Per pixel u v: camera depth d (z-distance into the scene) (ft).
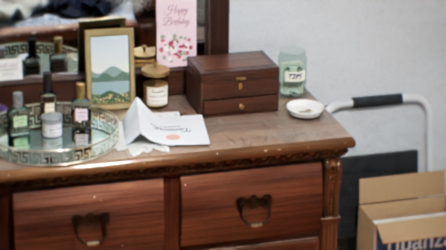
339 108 13.933
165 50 13.042
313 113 12.534
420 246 13.377
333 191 12.418
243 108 12.679
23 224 11.607
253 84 12.659
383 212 13.670
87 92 12.669
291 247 12.472
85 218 11.753
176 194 12.062
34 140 11.941
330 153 12.277
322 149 12.157
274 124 12.486
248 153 11.952
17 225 11.594
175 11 12.984
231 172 12.106
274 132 12.297
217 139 12.114
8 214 11.659
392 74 14.002
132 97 12.762
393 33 13.878
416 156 14.180
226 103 12.613
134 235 11.944
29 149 11.743
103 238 11.738
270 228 12.334
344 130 12.373
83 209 11.738
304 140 12.126
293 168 12.263
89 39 12.625
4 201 11.617
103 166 11.596
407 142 14.271
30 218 11.616
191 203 12.011
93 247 11.880
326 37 13.674
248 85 12.646
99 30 12.636
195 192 12.008
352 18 13.700
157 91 12.743
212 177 12.054
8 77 12.664
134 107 12.377
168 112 12.676
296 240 12.493
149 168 11.777
